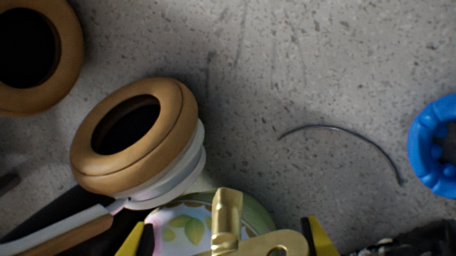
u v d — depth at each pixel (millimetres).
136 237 143
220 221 140
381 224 417
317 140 411
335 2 368
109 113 425
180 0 408
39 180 533
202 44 415
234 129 433
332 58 383
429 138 360
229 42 407
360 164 405
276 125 418
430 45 356
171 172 385
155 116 416
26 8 418
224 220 140
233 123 431
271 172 435
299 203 437
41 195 540
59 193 529
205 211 398
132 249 137
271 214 450
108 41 445
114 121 428
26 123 511
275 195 442
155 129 374
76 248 404
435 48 356
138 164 367
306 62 391
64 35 425
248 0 389
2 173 548
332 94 393
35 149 519
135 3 423
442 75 361
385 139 391
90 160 383
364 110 389
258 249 132
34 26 426
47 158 518
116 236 435
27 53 425
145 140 371
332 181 419
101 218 375
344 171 412
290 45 391
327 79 390
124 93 423
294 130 412
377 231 421
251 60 406
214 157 449
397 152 391
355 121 394
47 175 526
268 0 384
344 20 370
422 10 350
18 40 419
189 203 406
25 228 410
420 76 366
